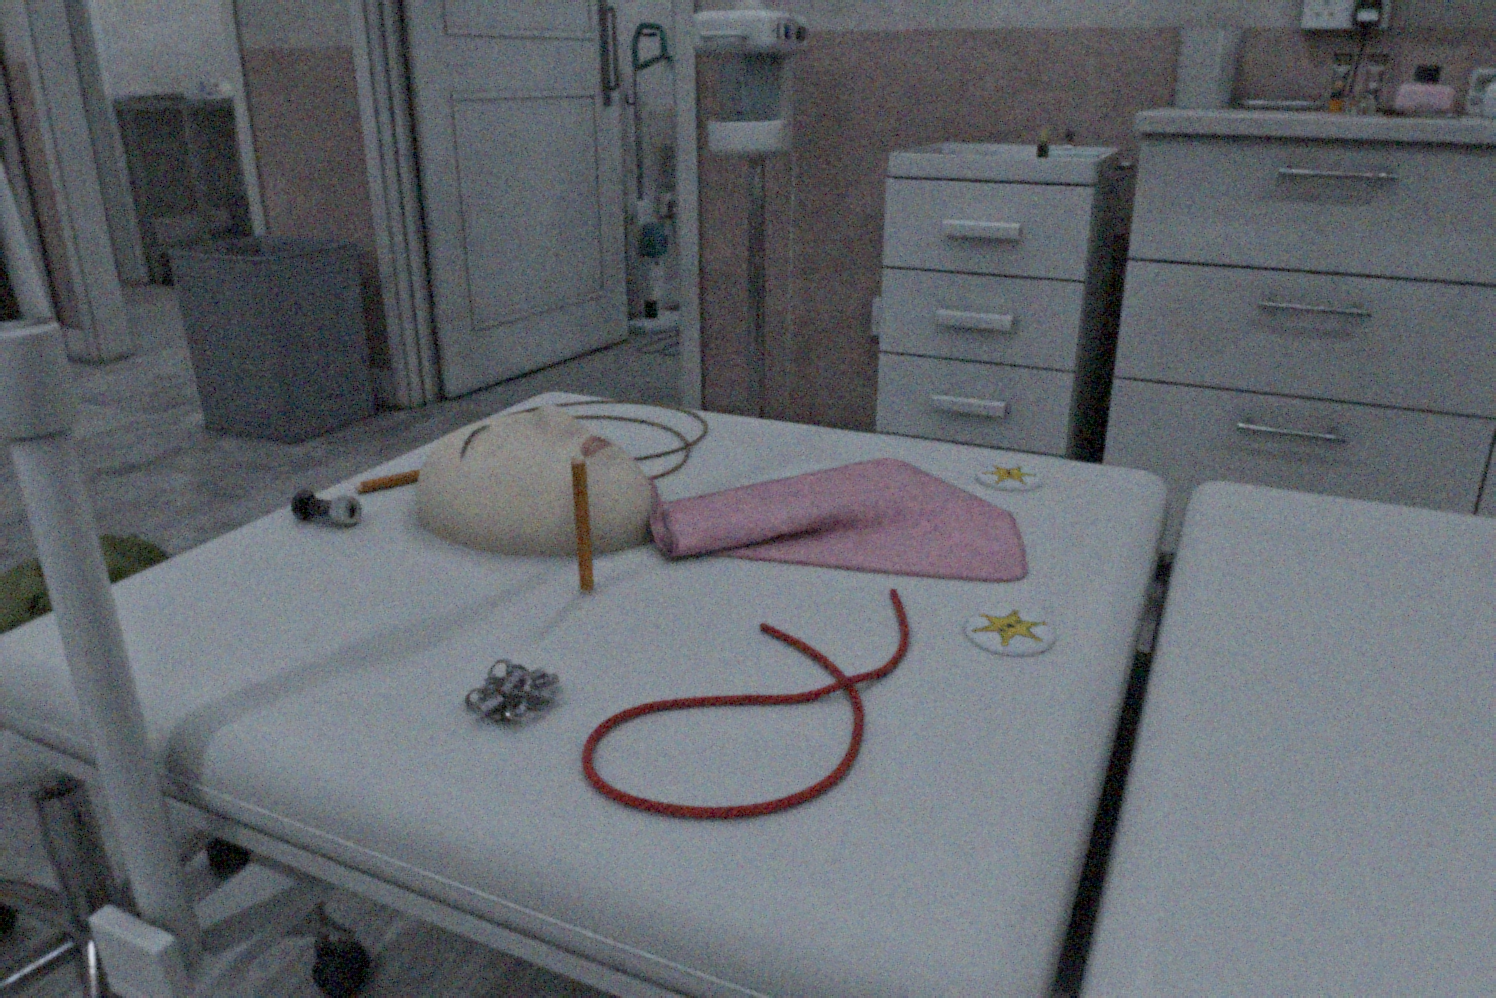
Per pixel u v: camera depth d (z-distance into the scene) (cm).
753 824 51.0
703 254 269.8
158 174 535.4
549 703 61.0
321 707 60.6
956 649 66.5
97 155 515.5
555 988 119.2
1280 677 63.0
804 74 243.6
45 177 367.2
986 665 64.6
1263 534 82.7
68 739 64.4
